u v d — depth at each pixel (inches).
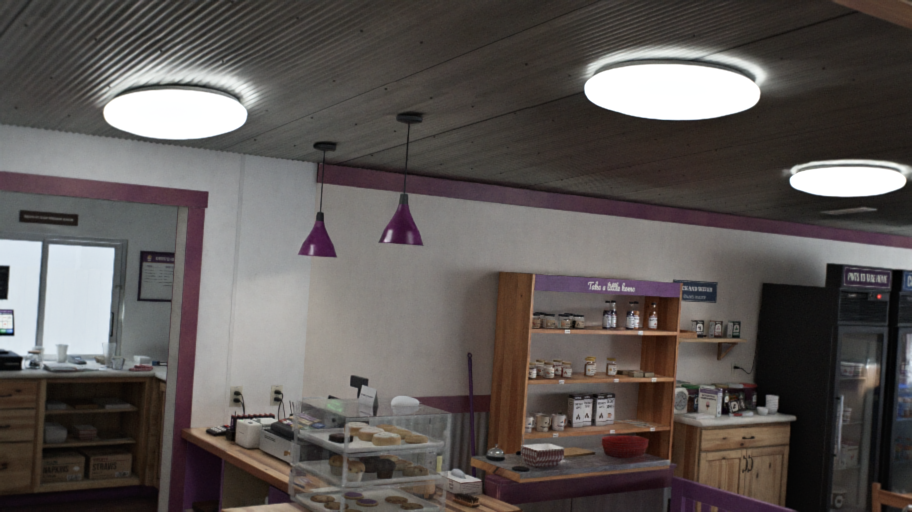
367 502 150.88
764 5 116.91
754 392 300.94
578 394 262.17
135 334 308.63
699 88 140.81
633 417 281.80
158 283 311.99
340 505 148.19
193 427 208.18
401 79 151.18
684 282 293.25
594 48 134.70
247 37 130.59
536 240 260.02
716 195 265.40
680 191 259.15
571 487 172.22
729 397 298.36
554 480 169.91
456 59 139.82
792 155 207.99
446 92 159.14
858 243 343.71
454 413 246.50
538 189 257.30
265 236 215.82
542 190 259.63
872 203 277.69
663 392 274.81
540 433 246.24
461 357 247.56
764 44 132.01
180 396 205.56
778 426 290.42
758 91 148.29
